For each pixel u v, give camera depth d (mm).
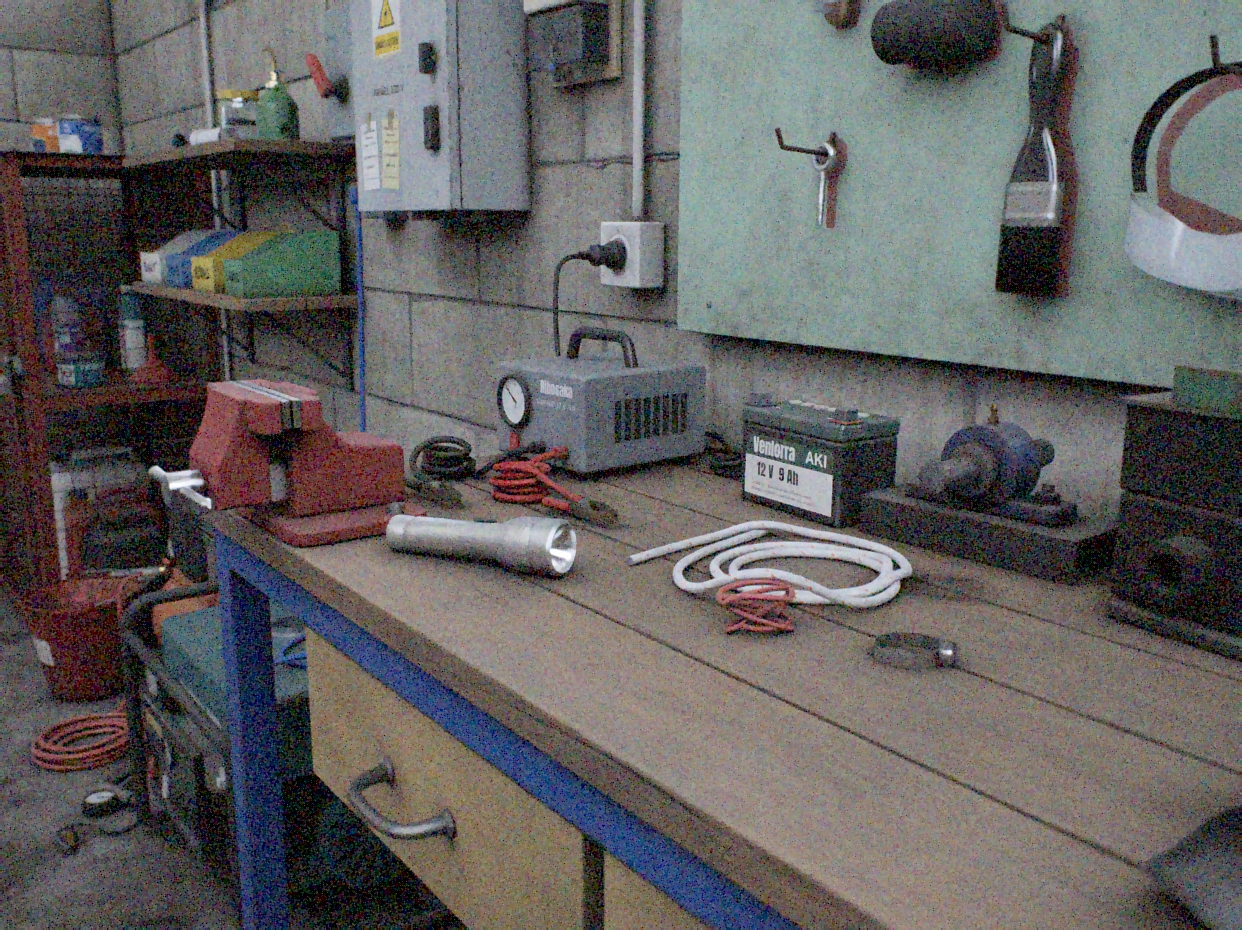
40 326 3207
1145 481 752
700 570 887
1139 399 750
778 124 1211
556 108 1605
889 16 1008
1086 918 440
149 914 1840
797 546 935
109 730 2487
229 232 2568
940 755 576
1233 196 845
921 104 1060
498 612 786
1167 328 897
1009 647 725
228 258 2253
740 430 1375
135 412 3690
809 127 1176
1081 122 934
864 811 520
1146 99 888
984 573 879
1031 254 954
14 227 2611
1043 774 557
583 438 1165
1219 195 853
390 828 763
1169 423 733
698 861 543
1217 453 707
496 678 672
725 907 530
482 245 1820
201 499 895
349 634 872
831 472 1000
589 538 974
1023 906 448
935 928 434
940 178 1053
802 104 1180
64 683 2631
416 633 753
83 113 3450
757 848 493
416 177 1679
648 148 1451
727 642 731
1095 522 896
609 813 602
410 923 1754
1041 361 991
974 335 1044
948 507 942
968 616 782
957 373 1109
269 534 981
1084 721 617
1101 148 923
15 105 3339
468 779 743
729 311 1309
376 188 1792
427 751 791
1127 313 922
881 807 524
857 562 896
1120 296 925
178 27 2955
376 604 803
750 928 517
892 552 908
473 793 740
